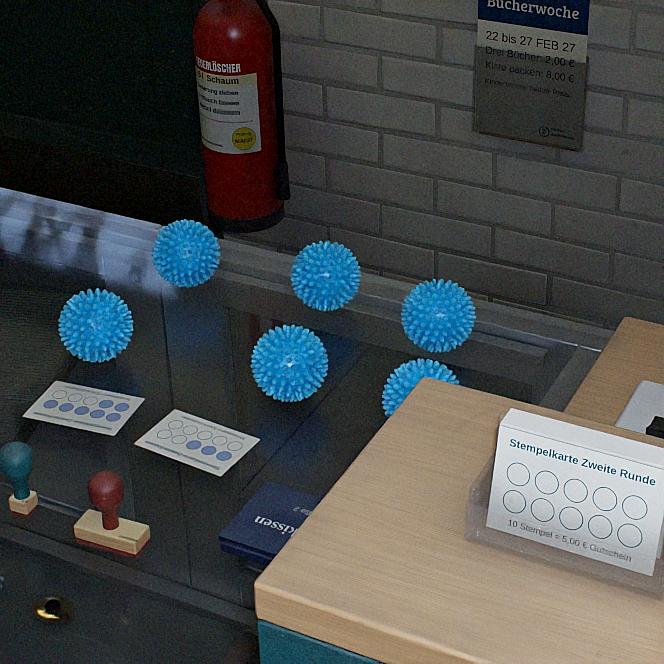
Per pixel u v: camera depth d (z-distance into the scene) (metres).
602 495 0.682
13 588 1.750
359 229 3.036
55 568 1.779
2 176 3.482
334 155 2.973
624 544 0.683
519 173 2.785
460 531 0.719
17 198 1.535
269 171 2.909
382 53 2.800
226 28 2.730
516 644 0.651
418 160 2.880
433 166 2.871
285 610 0.689
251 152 2.863
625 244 2.752
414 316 1.218
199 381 1.547
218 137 2.851
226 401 1.544
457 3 2.669
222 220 2.956
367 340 1.408
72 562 1.772
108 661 1.641
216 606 1.697
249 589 1.678
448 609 0.671
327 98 2.910
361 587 0.686
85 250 1.470
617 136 2.652
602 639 0.652
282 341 1.152
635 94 2.595
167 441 1.142
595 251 2.792
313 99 2.926
